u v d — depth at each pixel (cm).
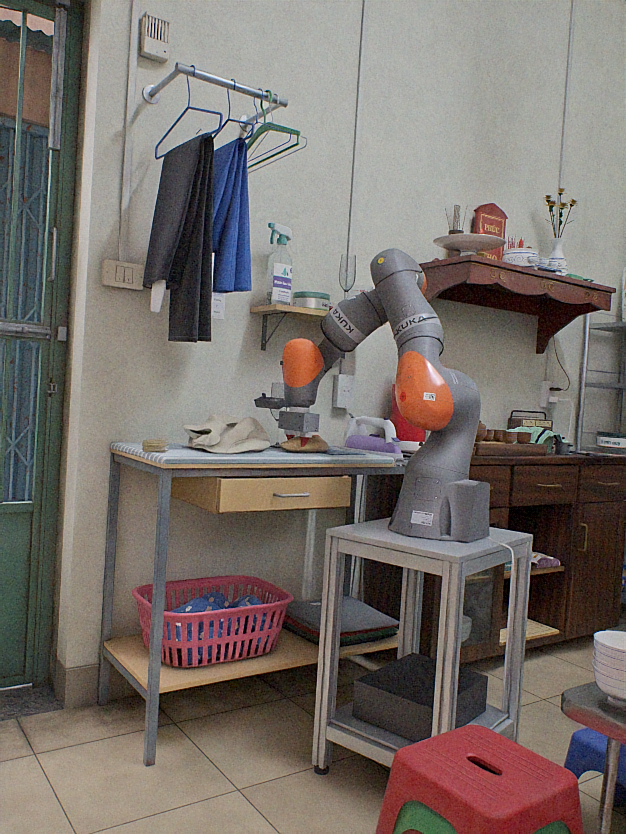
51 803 166.6
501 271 260.8
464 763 126.6
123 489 222.1
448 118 290.0
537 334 328.5
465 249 268.8
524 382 325.8
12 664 225.6
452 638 162.4
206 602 210.8
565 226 335.8
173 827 160.4
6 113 433.4
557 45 325.1
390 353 279.9
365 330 209.3
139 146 218.7
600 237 351.4
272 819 165.7
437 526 180.0
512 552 177.1
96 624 219.8
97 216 212.7
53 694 224.4
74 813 163.3
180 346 230.1
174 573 233.5
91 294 213.1
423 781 122.0
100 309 214.9
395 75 273.3
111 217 215.1
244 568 248.3
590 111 341.3
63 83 222.0
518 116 313.2
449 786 118.5
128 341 220.3
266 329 247.3
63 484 224.8
